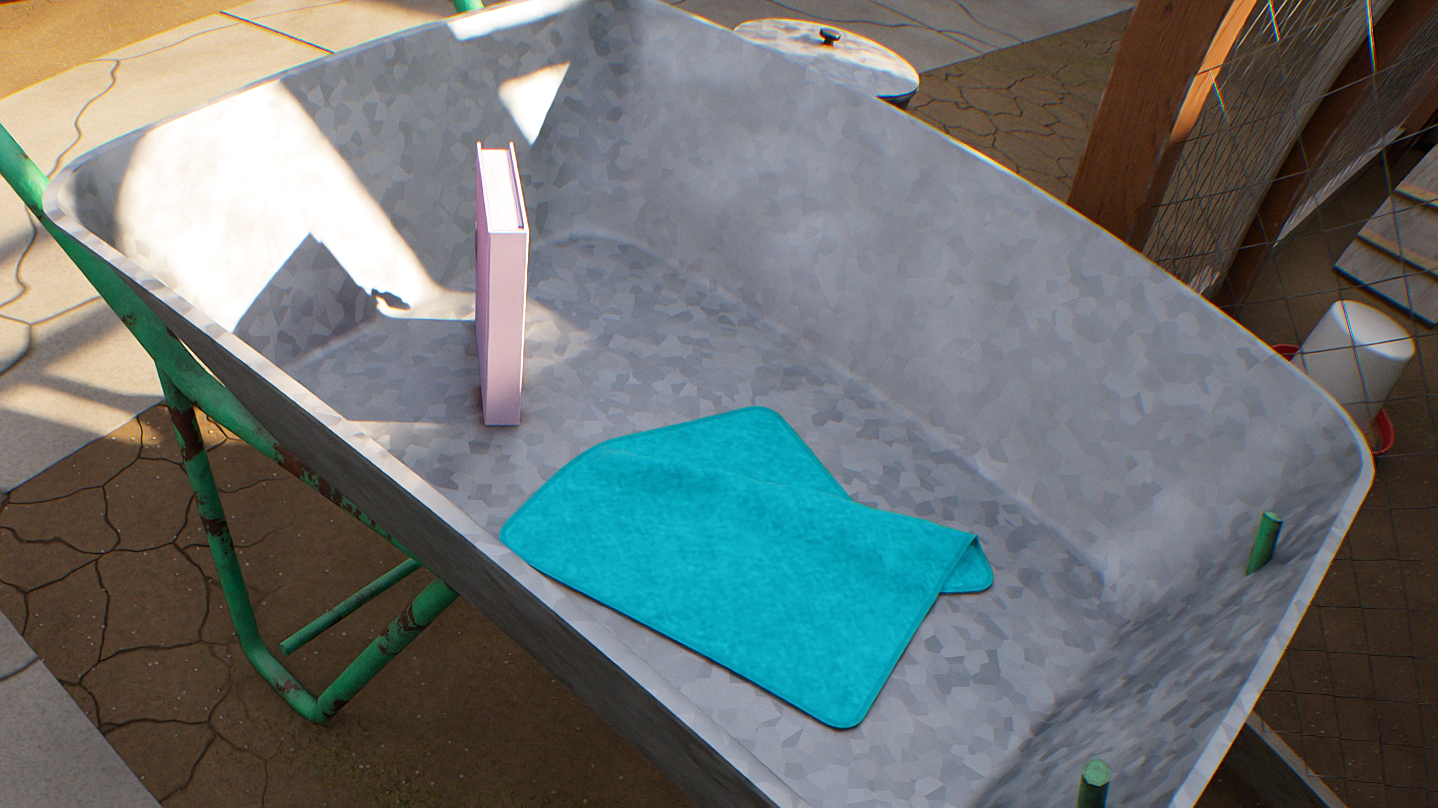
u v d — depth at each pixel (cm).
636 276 99.4
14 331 146.2
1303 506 63.8
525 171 97.6
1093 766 51.3
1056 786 61.6
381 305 95.5
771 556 81.8
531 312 96.5
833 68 135.6
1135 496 78.1
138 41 197.8
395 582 114.0
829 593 80.1
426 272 96.6
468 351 93.8
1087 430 79.1
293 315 91.1
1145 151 73.5
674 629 78.6
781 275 93.4
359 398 91.0
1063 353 78.0
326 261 90.6
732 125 90.1
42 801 109.2
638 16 90.9
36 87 189.3
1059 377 79.1
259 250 86.7
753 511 83.2
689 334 95.0
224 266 85.6
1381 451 133.0
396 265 94.6
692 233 97.8
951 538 81.3
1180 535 75.4
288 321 91.1
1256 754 103.4
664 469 83.8
